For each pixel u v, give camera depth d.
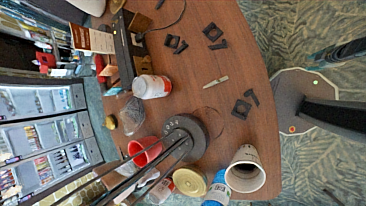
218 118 0.334
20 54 2.560
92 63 1.739
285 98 0.701
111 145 2.539
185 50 0.347
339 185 0.775
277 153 0.264
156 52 0.399
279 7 0.766
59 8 2.060
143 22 0.365
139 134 0.514
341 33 0.651
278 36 0.818
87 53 1.859
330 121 0.398
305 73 0.603
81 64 1.457
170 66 0.381
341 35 0.652
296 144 0.876
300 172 0.878
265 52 0.911
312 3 0.685
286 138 0.923
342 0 0.639
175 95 0.390
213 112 0.339
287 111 0.705
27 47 2.718
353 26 0.633
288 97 0.688
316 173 0.821
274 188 0.273
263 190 0.291
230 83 0.303
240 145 0.314
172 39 0.361
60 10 2.093
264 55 0.922
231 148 0.328
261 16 0.847
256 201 1.135
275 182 0.271
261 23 0.864
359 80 0.650
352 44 0.312
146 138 0.423
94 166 2.677
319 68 0.402
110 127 0.566
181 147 0.356
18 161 1.755
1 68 2.218
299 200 0.913
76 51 1.547
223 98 0.319
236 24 0.264
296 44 0.760
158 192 0.372
